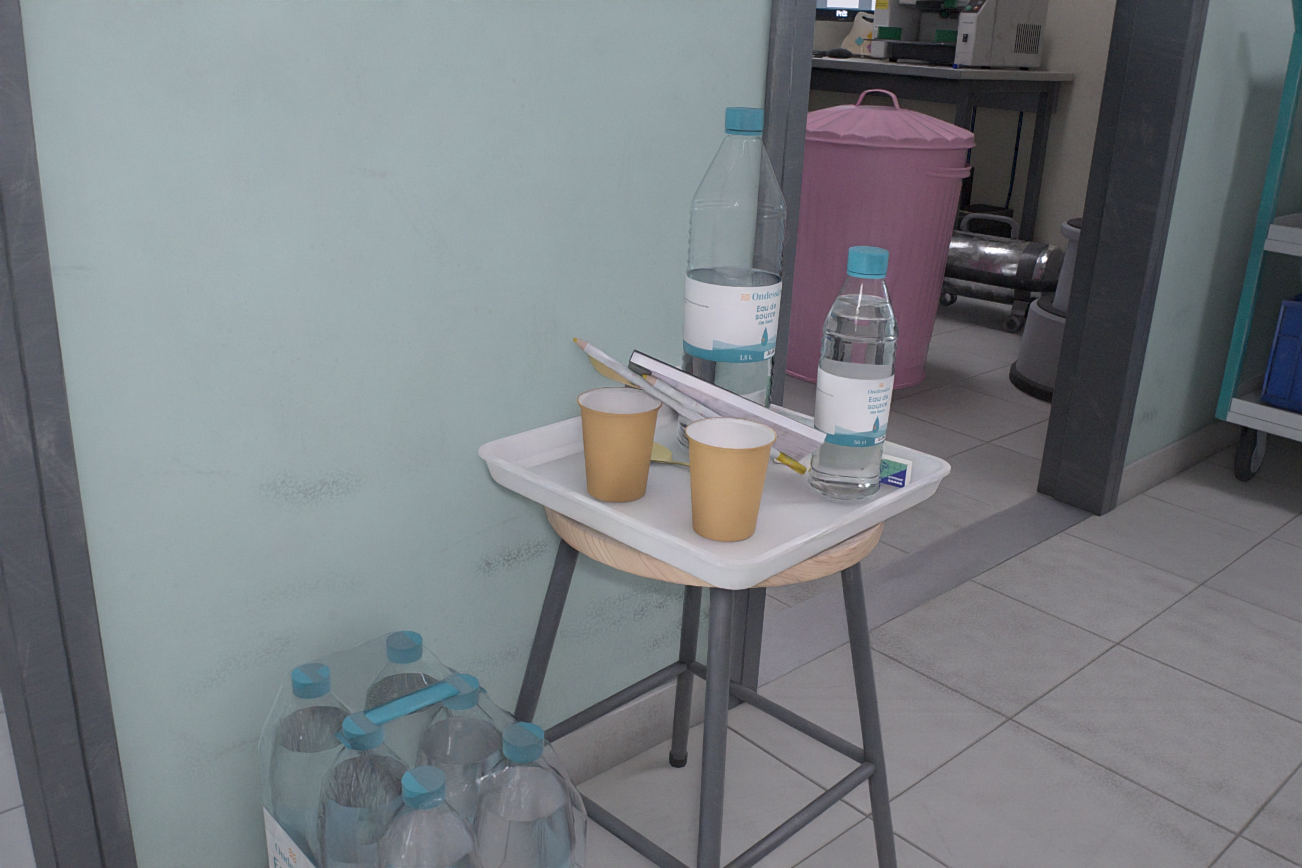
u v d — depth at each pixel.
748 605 1.422
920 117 2.660
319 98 0.871
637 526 0.849
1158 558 1.945
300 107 0.863
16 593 0.808
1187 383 2.248
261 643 0.973
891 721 1.451
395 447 1.011
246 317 0.882
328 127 0.883
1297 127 2.287
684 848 1.210
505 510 1.120
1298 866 1.210
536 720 1.235
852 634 1.046
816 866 1.191
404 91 0.919
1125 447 2.094
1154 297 1.997
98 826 0.903
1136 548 1.980
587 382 1.146
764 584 0.869
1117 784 1.342
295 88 0.856
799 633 1.648
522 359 1.081
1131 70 1.894
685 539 0.891
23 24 0.719
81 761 0.877
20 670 0.826
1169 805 1.307
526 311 1.068
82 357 0.805
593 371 1.147
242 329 0.882
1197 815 1.293
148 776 0.933
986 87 3.747
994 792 1.320
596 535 0.898
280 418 0.926
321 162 0.888
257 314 0.887
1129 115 1.913
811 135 2.609
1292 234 2.047
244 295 0.876
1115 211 1.966
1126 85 1.906
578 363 1.131
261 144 0.851
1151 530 2.056
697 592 1.199
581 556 1.211
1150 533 2.044
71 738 0.866
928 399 2.737
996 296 3.419
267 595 0.964
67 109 0.752
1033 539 1.991
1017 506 2.129
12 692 0.869
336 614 1.018
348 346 0.950
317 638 1.011
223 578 0.931
